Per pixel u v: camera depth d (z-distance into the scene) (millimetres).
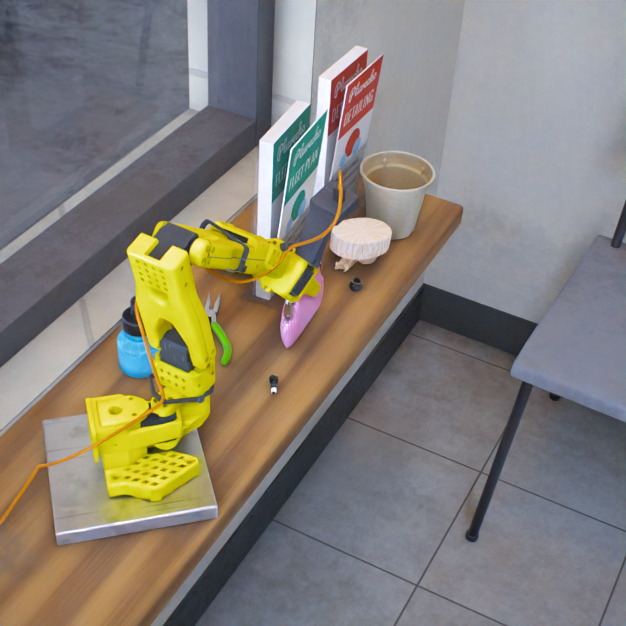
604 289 1822
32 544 982
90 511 992
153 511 996
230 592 1848
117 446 994
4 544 980
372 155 1373
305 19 1433
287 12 1441
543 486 2073
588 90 1948
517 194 2141
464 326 2388
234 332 1225
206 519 1013
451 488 2057
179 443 1064
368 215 1377
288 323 1175
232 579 1869
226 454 1081
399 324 2301
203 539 1002
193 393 1002
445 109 2086
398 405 2223
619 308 1784
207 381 1009
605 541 1977
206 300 1266
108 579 958
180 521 1005
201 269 1311
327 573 1890
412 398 2241
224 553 1803
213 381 1021
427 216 1425
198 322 937
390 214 1349
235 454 1082
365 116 1349
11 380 1148
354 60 1292
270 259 1031
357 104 1302
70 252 1252
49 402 1123
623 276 1853
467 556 1935
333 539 1948
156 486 997
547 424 2204
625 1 1826
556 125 2017
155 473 1009
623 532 1996
